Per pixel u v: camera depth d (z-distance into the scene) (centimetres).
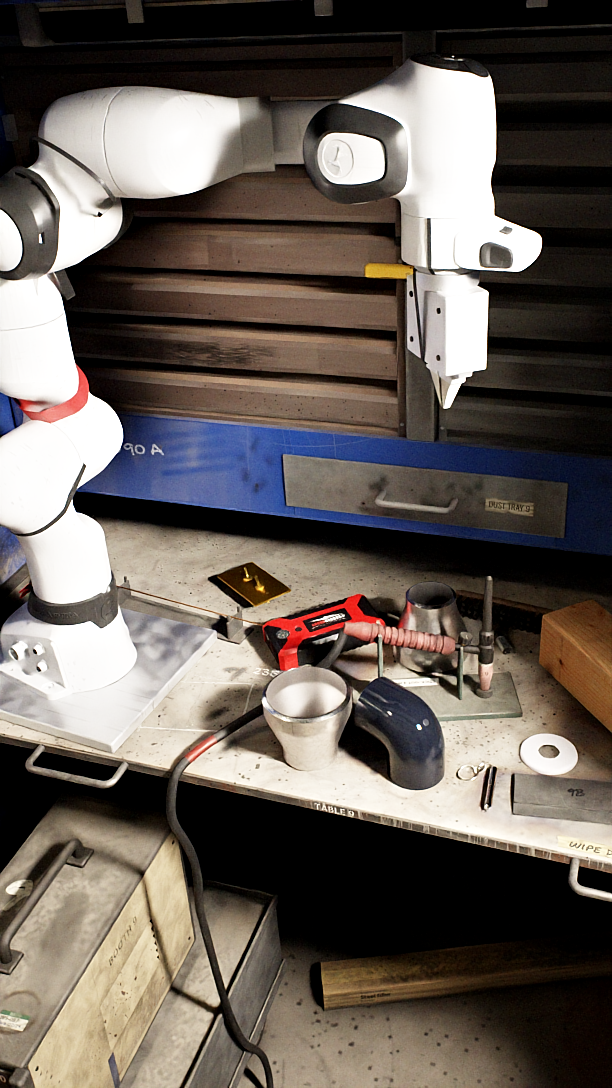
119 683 147.2
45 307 122.3
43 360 124.4
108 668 146.6
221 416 159.1
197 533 188.1
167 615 164.4
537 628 155.5
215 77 134.0
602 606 160.8
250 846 242.0
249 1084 191.1
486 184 93.7
